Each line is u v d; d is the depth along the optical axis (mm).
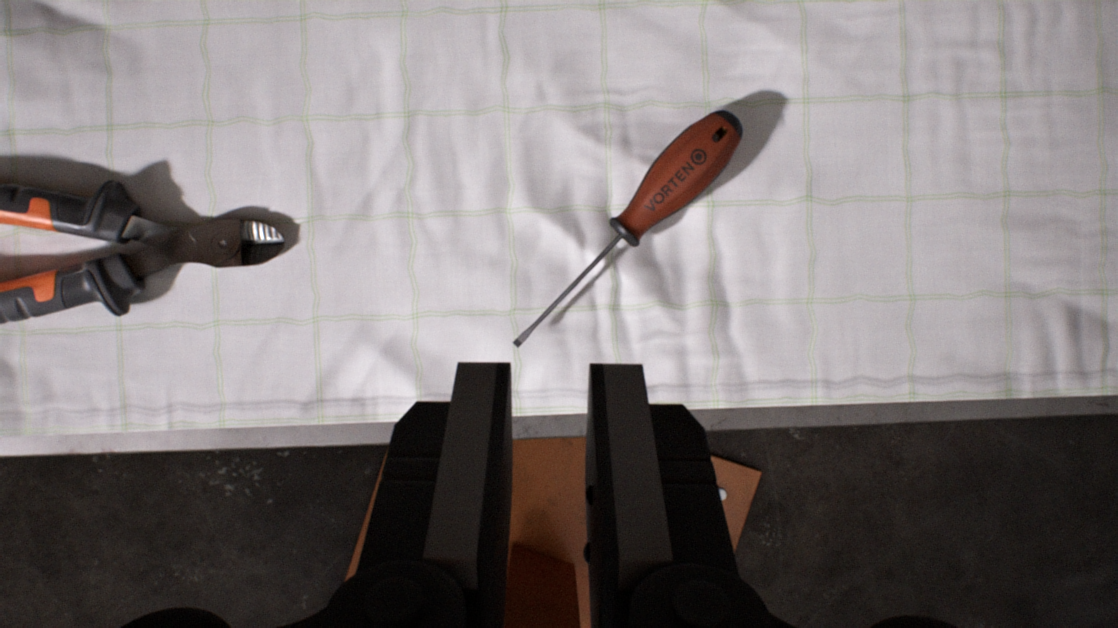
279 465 1347
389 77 433
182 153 434
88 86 433
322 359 438
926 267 437
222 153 434
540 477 1335
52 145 434
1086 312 438
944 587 1355
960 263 437
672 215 436
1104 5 432
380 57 433
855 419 440
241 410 439
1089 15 432
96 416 439
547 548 1339
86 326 437
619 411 104
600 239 436
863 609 1356
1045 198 436
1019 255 437
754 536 1351
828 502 1350
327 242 436
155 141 434
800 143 434
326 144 434
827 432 1346
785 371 438
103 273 415
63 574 1352
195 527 1350
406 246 436
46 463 1346
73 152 434
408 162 435
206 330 437
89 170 435
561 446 1334
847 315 438
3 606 1354
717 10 432
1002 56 433
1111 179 435
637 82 433
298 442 440
